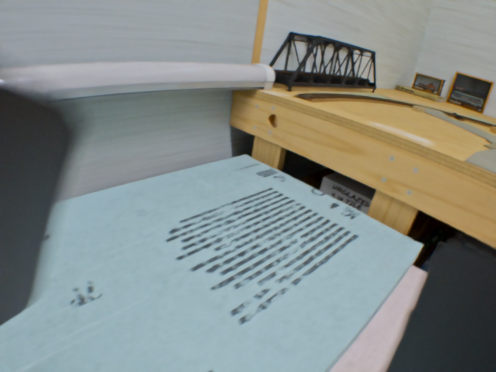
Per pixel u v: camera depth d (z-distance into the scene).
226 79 0.483
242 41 0.550
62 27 0.331
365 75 0.962
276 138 0.546
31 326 0.214
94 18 0.354
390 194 0.421
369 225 0.433
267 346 0.238
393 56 1.064
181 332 0.239
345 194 0.566
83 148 0.429
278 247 0.360
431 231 1.086
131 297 0.263
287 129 0.523
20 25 0.295
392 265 0.355
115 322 0.236
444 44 1.173
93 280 0.272
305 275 0.322
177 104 0.516
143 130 0.492
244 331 0.249
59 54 0.345
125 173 0.503
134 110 0.463
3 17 0.277
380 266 0.350
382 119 0.481
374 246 0.387
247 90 0.563
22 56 0.313
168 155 0.553
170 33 0.443
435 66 1.233
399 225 0.441
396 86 1.179
